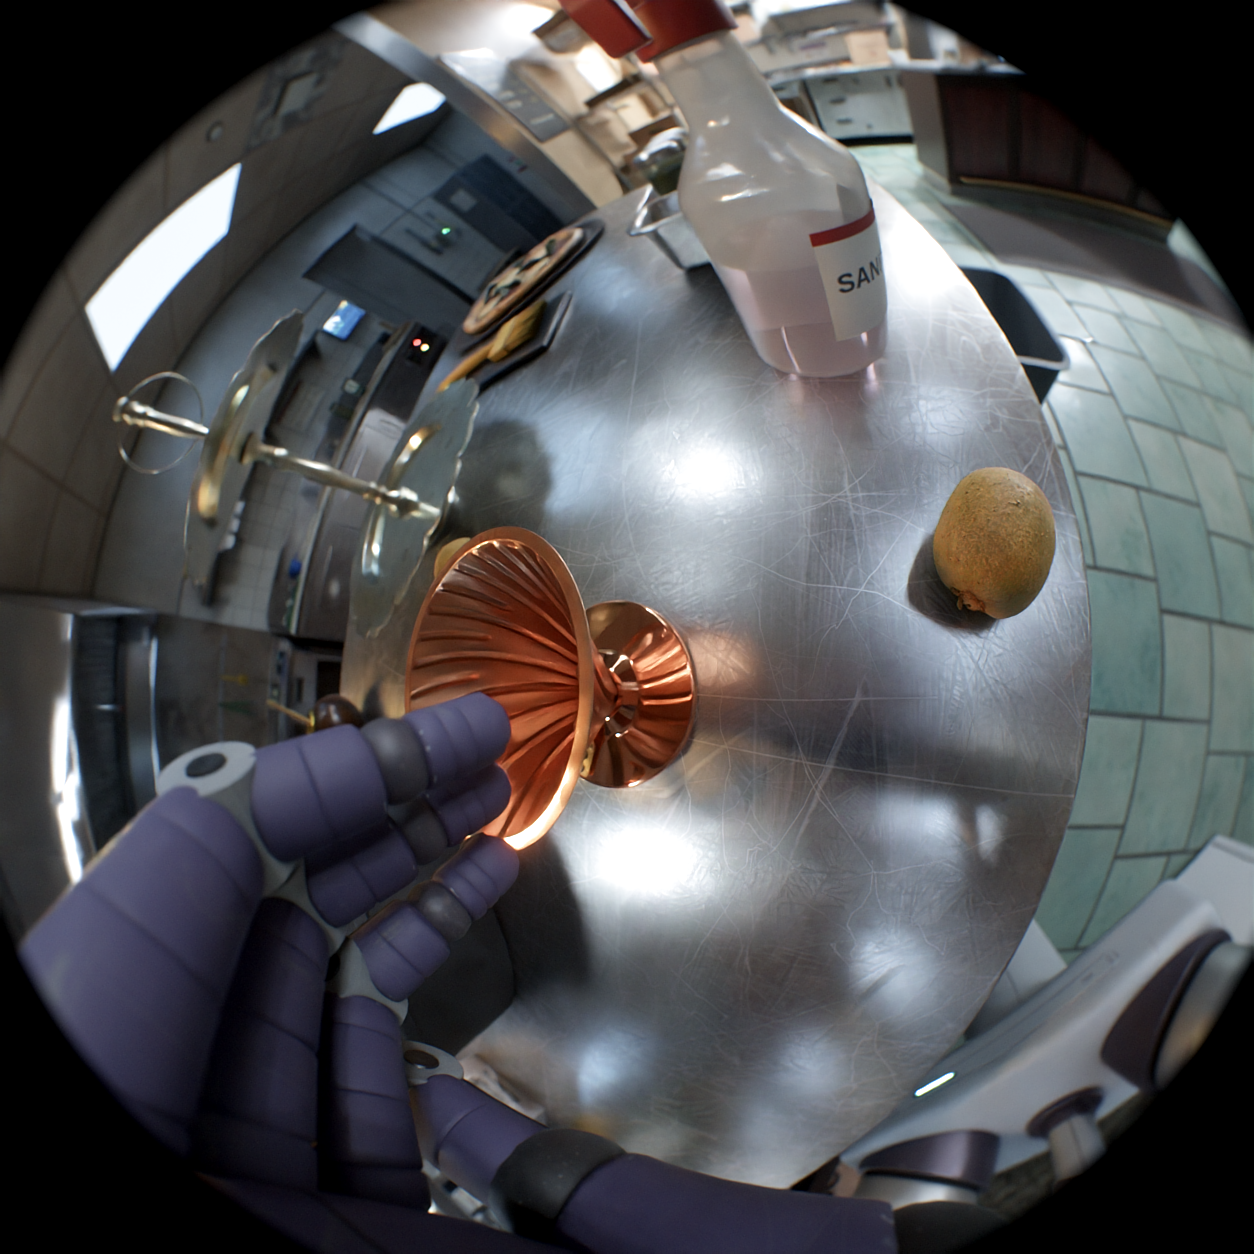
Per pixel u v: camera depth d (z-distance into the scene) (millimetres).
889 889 103
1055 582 79
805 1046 95
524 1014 197
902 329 115
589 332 258
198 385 763
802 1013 104
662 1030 138
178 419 88
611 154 782
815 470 144
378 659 391
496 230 2167
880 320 99
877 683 122
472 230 2066
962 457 104
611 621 190
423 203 1422
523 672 172
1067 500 72
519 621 158
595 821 184
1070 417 435
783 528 150
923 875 96
